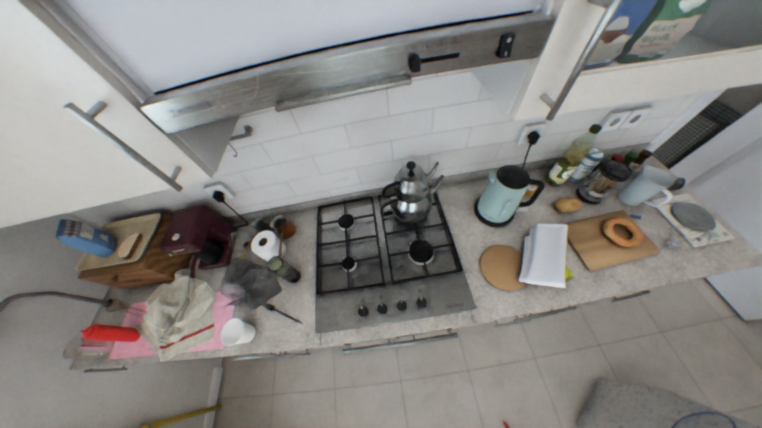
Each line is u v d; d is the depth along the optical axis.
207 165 0.409
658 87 0.348
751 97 1.288
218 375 1.479
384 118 0.700
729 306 1.269
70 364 0.798
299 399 1.374
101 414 0.855
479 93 0.657
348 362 1.457
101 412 0.856
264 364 1.513
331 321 0.765
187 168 0.385
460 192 0.983
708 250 0.697
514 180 0.706
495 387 1.268
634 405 0.917
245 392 1.431
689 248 0.711
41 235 0.785
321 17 0.254
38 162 0.327
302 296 0.831
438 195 0.991
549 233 0.737
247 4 0.234
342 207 1.029
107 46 0.244
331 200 1.017
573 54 0.292
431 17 0.266
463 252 0.835
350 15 0.256
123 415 0.927
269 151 0.751
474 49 0.276
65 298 0.822
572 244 0.775
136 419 0.971
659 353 1.213
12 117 0.266
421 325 0.722
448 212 0.937
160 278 0.883
